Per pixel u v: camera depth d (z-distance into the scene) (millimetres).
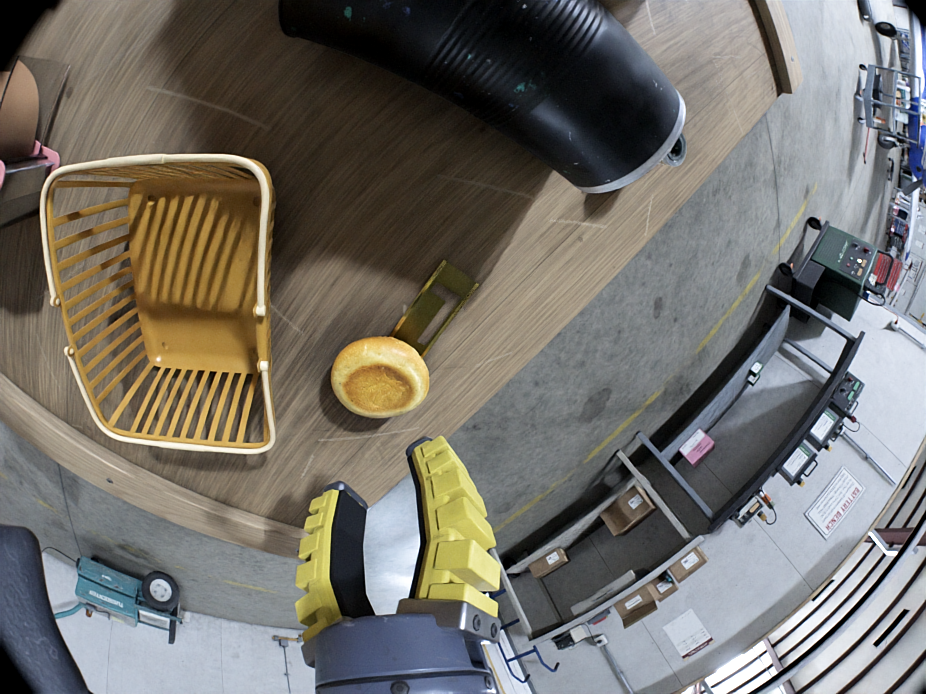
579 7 77
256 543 311
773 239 1586
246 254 170
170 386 192
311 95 135
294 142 148
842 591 4409
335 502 123
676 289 1447
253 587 1742
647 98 109
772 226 1505
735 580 1509
